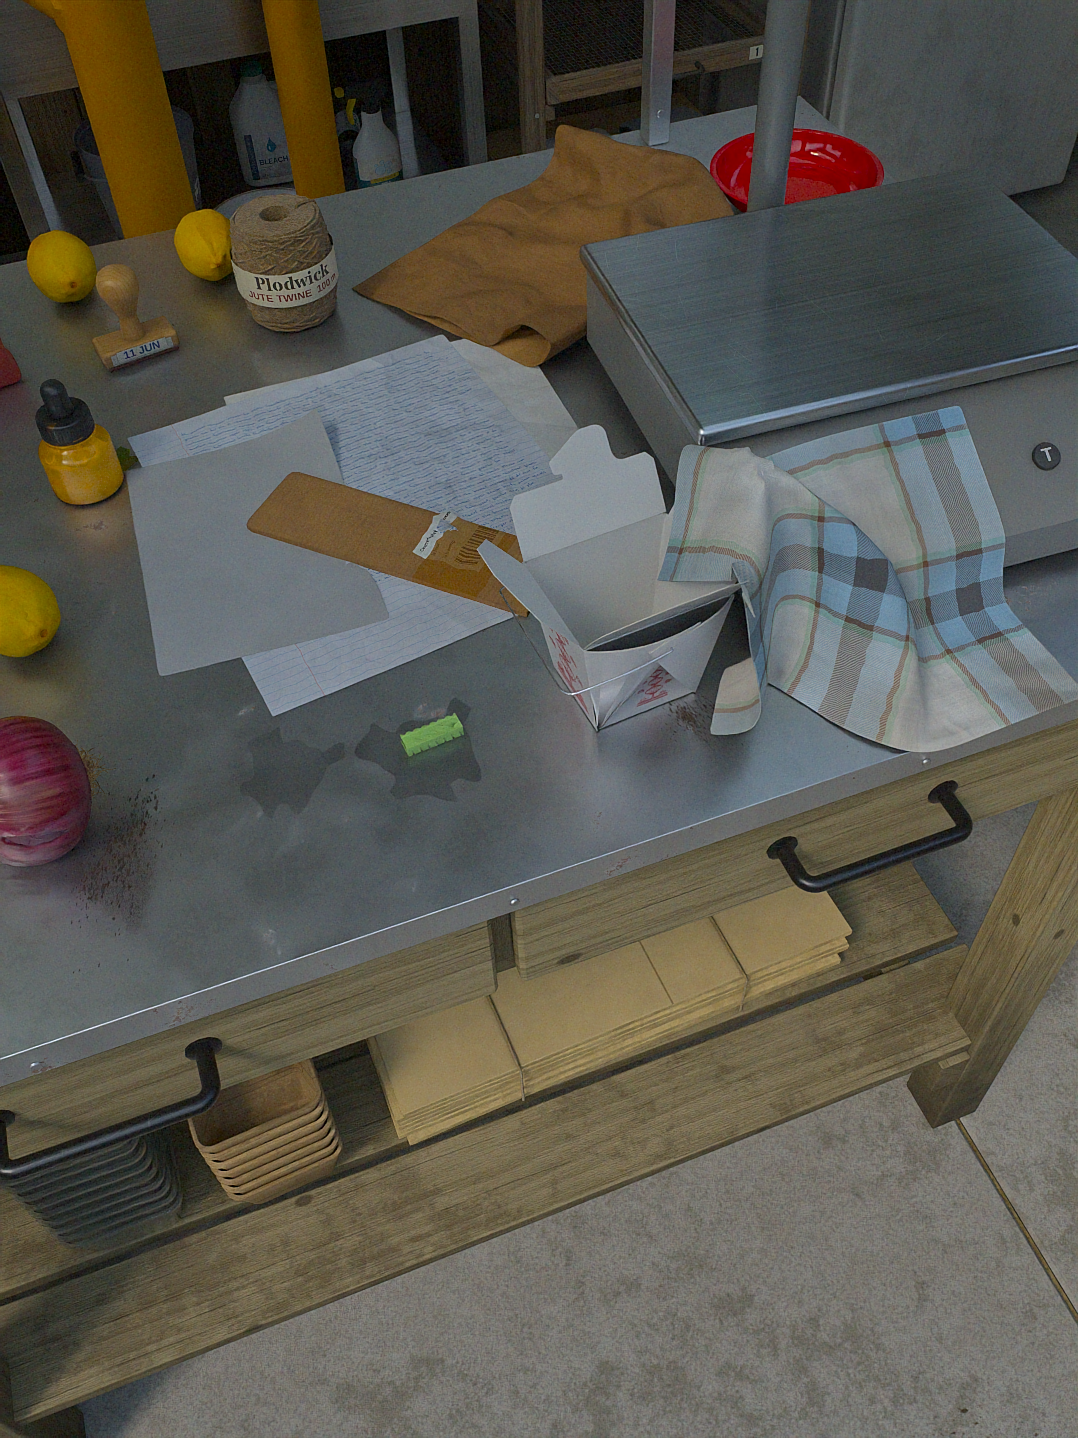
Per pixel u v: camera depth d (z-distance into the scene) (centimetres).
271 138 247.5
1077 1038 154.7
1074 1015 156.6
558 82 223.6
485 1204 122.4
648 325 83.3
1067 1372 131.3
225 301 105.6
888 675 72.3
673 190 106.9
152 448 93.1
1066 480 80.0
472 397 95.9
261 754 74.6
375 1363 133.8
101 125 121.6
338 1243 120.5
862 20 231.4
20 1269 119.8
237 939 66.7
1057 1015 156.7
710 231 90.5
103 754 74.9
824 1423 128.9
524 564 71.8
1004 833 174.1
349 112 233.8
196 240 103.4
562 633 66.4
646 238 90.2
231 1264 119.5
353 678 78.0
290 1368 133.7
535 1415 130.2
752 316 83.6
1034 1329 134.0
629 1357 133.4
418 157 260.5
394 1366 133.5
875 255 87.9
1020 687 76.0
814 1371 132.0
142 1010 64.2
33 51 190.6
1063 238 270.4
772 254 88.3
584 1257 140.0
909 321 82.7
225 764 74.2
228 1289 118.1
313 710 76.6
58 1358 114.7
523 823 70.9
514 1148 125.8
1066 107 262.2
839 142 112.9
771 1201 143.3
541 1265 139.6
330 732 75.5
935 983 135.9
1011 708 74.9
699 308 84.4
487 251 108.0
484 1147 126.0
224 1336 115.5
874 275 86.3
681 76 227.1
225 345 101.5
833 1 236.0
